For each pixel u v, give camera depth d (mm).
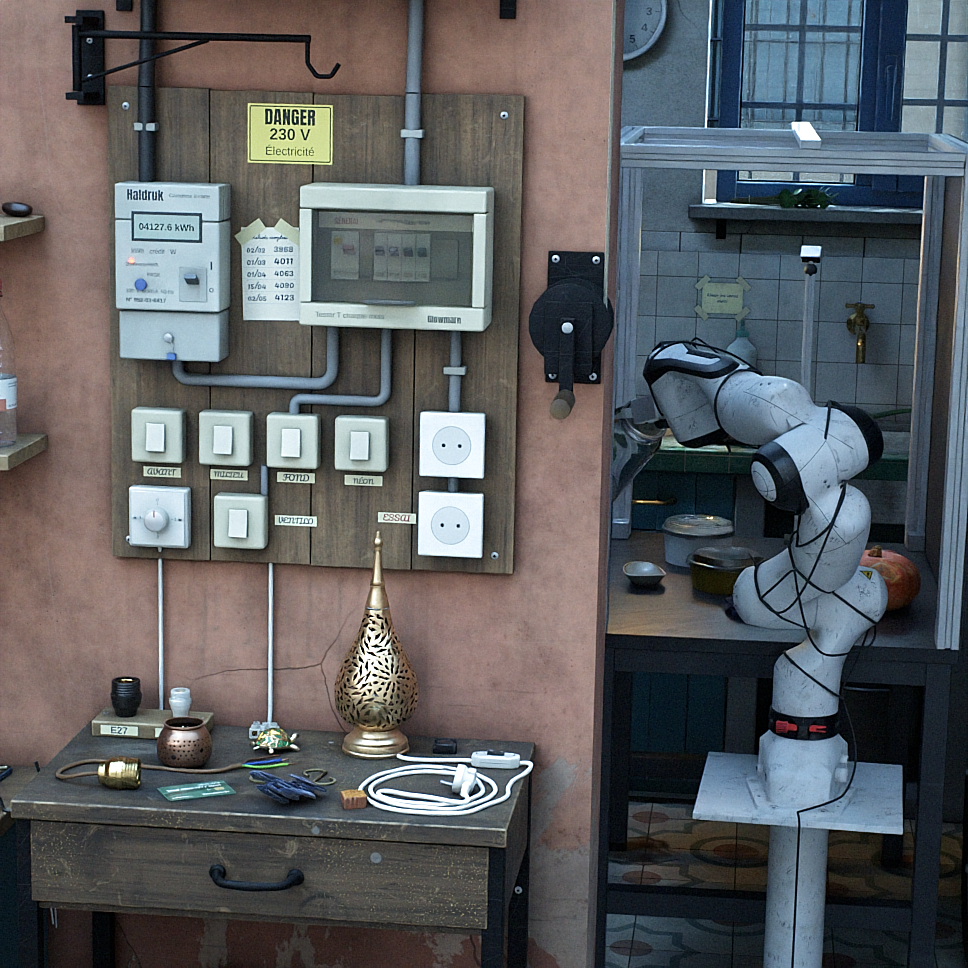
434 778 2946
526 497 3050
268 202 2999
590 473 3034
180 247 2956
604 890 4318
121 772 2862
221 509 3052
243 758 3011
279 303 3021
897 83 5675
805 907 3931
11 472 3125
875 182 5726
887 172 4008
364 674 2992
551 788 3120
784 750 3849
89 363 3084
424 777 2949
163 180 3009
